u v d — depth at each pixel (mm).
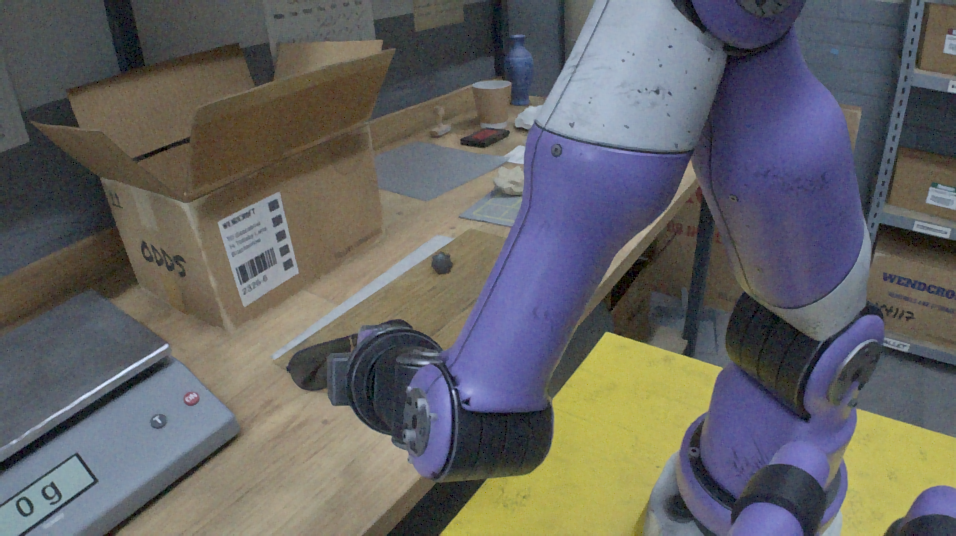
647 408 554
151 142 798
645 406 556
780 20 166
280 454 526
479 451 210
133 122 773
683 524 384
